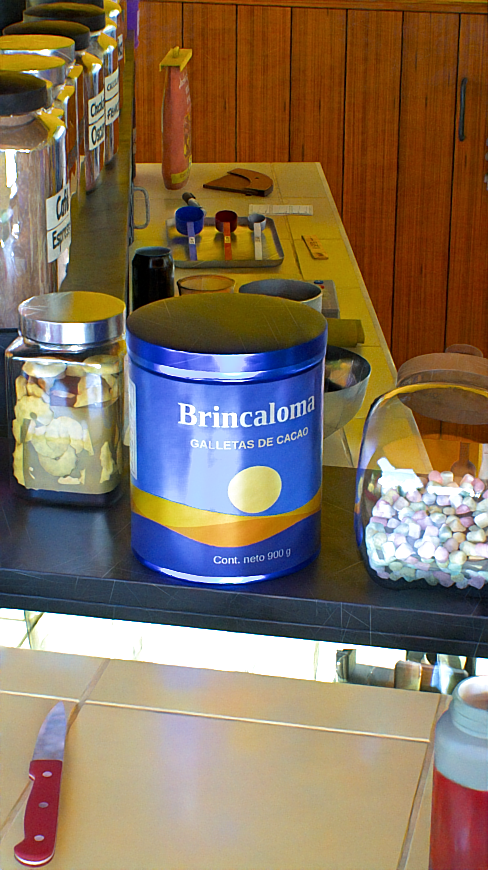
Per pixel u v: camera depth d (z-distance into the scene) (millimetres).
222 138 4531
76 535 1730
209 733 1462
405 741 1452
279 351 1569
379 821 1349
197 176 3908
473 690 1223
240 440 1588
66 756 1429
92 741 1450
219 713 1490
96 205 2401
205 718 1483
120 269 2135
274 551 1635
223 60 4464
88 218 2342
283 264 3310
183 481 1608
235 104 4497
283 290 2794
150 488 1634
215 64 4472
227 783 1395
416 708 1499
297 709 1497
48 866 1295
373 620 1605
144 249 2975
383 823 1346
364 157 4473
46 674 1548
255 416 1583
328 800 1374
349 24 4372
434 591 1626
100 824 1343
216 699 1511
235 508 1609
